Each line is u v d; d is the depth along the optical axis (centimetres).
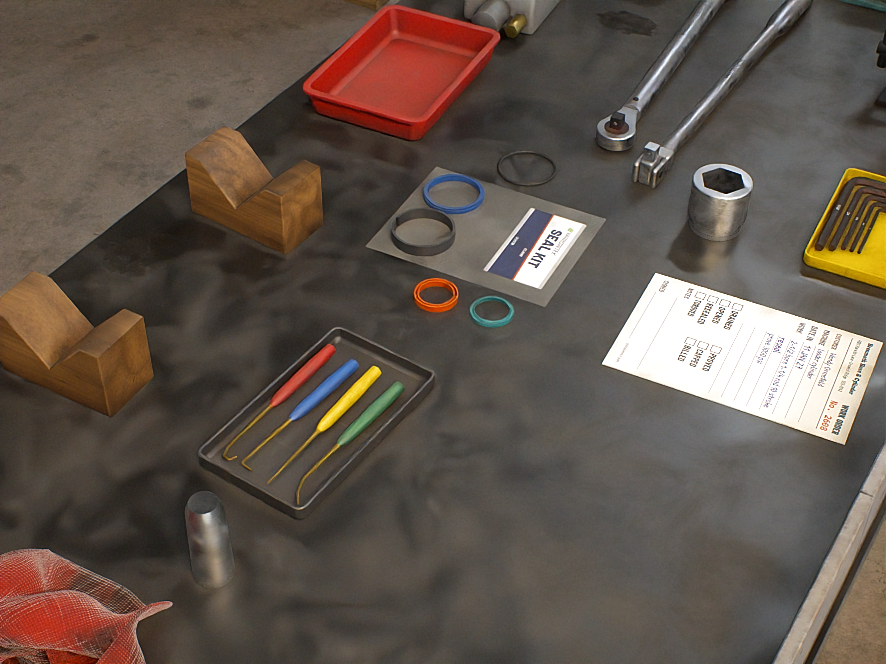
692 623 102.7
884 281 130.3
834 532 109.3
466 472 113.5
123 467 113.5
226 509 110.3
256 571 105.8
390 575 105.7
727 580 105.7
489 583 105.2
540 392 120.5
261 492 110.0
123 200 282.4
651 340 125.4
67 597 97.1
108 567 106.0
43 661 98.8
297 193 131.4
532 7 162.1
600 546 108.0
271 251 134.4
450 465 114.1
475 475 113.3
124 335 115.2
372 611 103.2
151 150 295.5
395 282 131.2
